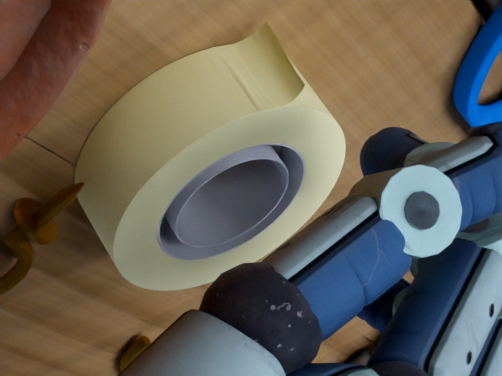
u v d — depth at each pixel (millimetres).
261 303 181
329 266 186
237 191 281
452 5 288
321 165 272
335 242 188
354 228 189
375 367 188
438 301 196
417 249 191
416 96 310
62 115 247
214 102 246
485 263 203
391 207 190
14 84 221
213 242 274
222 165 255
